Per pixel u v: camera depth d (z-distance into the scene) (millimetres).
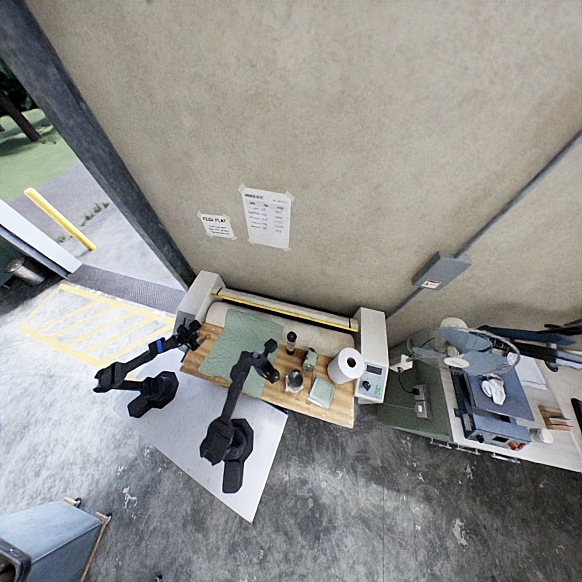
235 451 776
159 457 1409
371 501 1267
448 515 1203
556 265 599
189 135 609
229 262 1187
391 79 388
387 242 746
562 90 311
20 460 1343
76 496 1248
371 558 1104
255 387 902
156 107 559
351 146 518
